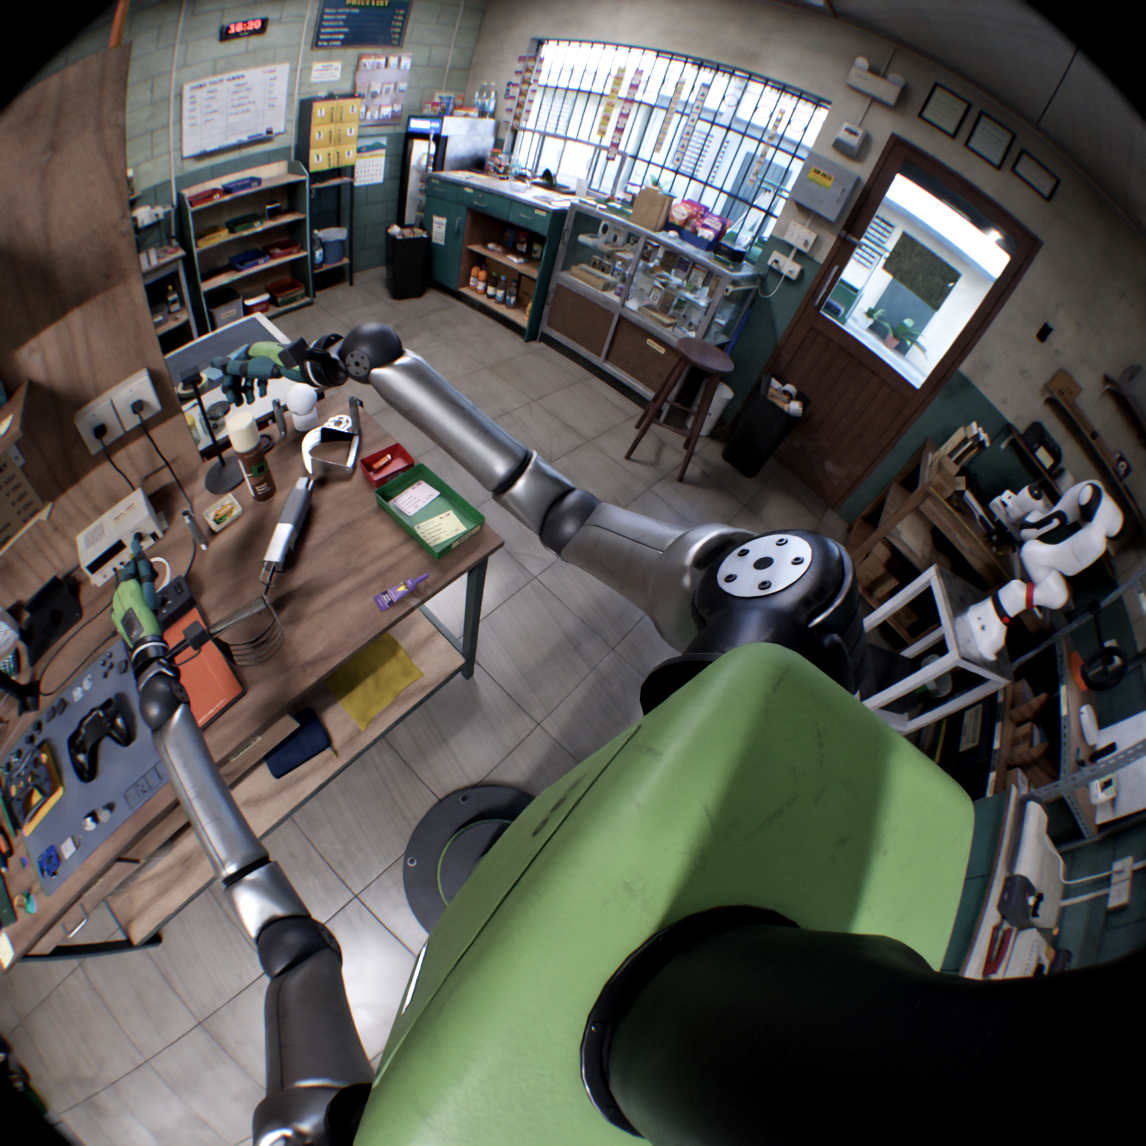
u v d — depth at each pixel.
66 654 0.496
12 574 0.433
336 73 1.312
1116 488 1.070
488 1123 0.058
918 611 1.934
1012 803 0.791
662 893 0.103
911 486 2.072
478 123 2.036
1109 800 0.647
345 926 0.974
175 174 1.151
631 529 0.412
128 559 0.622
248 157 1.452
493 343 2.588
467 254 2.532
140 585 0.419
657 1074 0.053
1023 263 0.950
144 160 0.893
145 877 0.713
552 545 0.556
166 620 0.588
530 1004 0.081
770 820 0.120
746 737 0.133
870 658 1.642
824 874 0.112
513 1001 0.081
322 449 0.889
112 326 0.414
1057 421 1.231
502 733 1.413
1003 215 0.880
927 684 1.699
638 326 2.213
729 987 0.062
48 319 0.284
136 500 0.621
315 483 0.838
